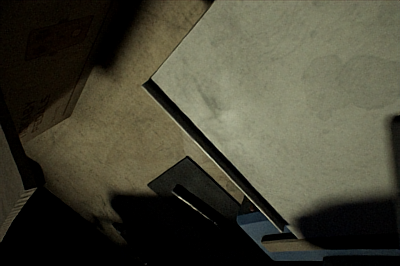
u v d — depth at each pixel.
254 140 0.207
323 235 0.241
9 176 0.116
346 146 0.176
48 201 2.928
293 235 0.271
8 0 0.159
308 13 0.139
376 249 0.236
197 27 0.170
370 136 0.166
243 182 0.245
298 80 0.162
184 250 0.583
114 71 0.329
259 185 0.238
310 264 0.401
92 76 0.354
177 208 0.475
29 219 2.559
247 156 0.222
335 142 0.178
